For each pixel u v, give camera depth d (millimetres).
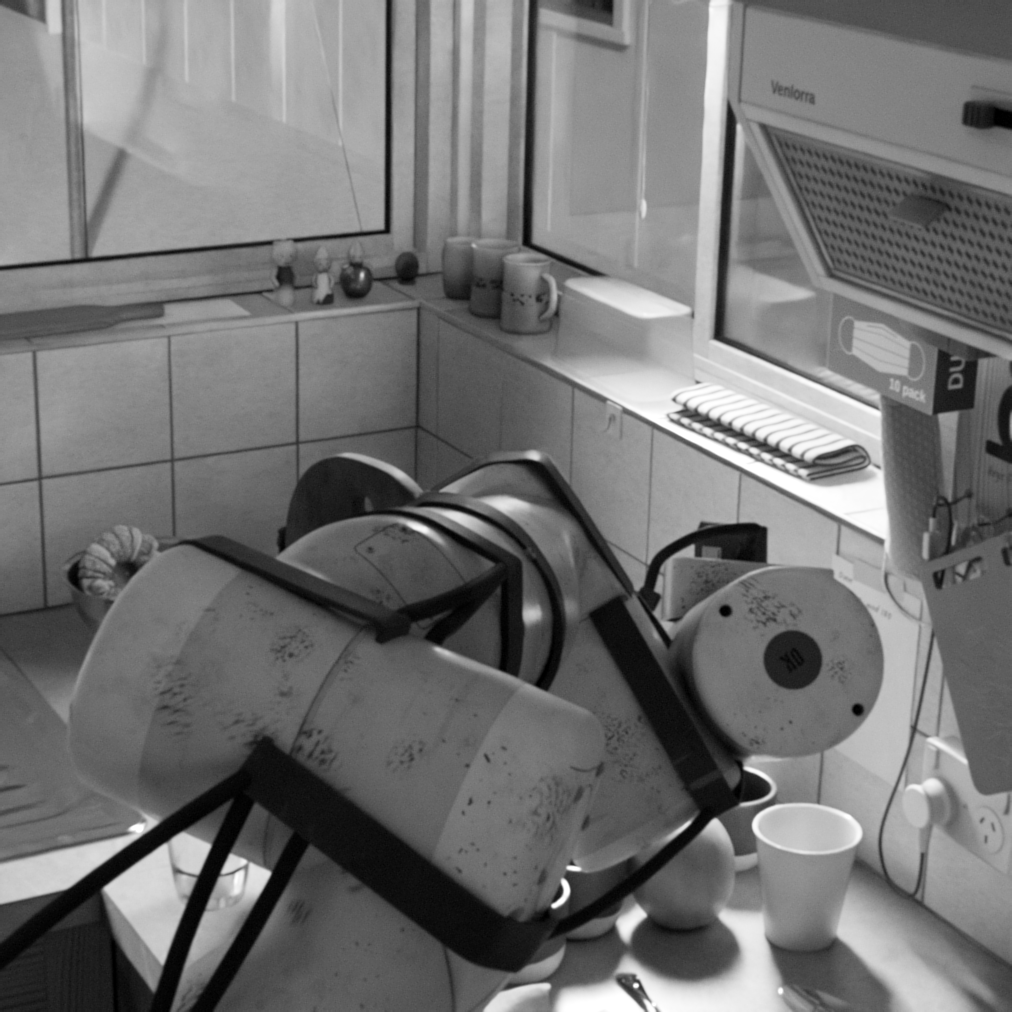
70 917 1997
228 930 1926
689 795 1164
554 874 830
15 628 2531
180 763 807
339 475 1868
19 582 2558
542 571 1042
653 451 2282
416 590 915
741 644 1157
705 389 2274
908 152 1084
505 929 788
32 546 2552
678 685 1191
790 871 1882
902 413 1836
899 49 1079
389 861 785
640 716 1167
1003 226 1063
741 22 1189
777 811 1944
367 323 2671
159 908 1958
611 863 1177
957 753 1883
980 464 1818
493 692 810
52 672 2421
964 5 1198
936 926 1961
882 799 2023
